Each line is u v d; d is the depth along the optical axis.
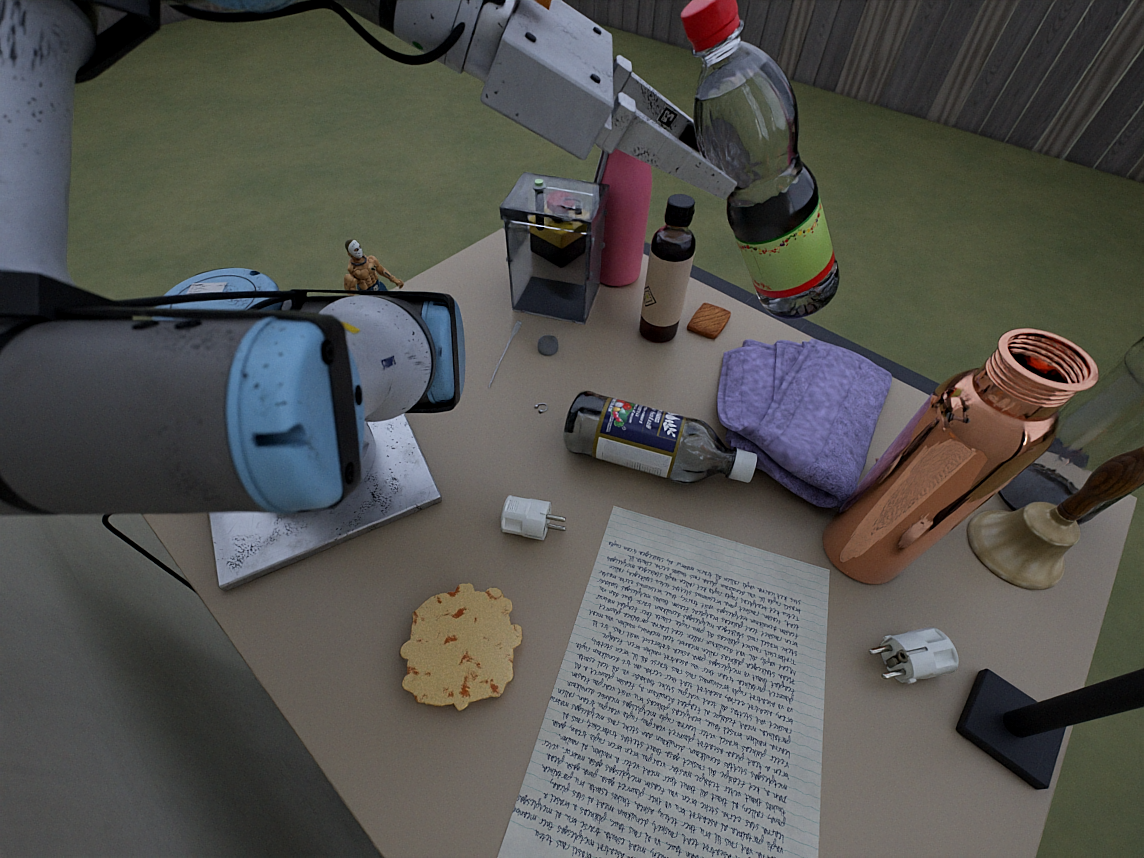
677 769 0.405
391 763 0.406
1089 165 2.856
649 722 0.425
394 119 3.150
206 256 2.294
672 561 0.509
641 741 0.416
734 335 0.707
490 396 0.637
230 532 0.511
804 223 0.378
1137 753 1.182
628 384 0.651
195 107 3.229
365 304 0.368
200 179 2.698
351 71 3.606
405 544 0.518
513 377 0.656
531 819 0.385
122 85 3.425
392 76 3.558
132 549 0.873
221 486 0.184
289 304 0.414
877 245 2.390
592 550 0.516
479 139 2.999
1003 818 0.389
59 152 0.222
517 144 2.966
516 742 0.416
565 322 0.720
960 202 2.625
